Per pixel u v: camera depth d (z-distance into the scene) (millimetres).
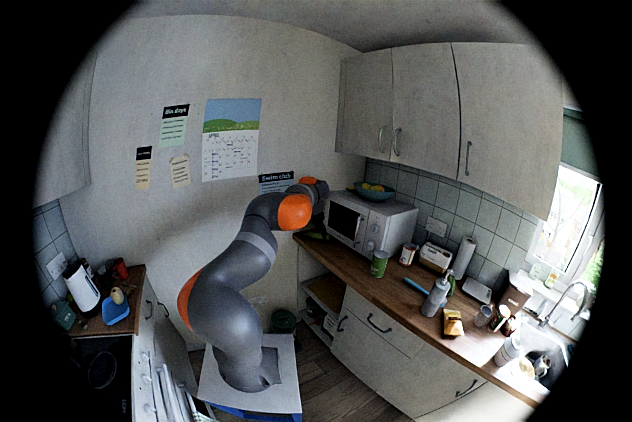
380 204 1021
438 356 470
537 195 271
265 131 904
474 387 273
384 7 361
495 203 636
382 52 671
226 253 458
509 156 357
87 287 236
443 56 416
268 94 819
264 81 770
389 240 934
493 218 658
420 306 661
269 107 857
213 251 959
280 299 1385
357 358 910
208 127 715
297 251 1314
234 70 646
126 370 166
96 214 401
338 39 817
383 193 973
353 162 1329
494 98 320
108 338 208
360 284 814
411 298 714
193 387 534
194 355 972
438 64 463
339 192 1187
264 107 842
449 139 585
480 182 509
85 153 252
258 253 484
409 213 977
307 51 794
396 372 655
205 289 354
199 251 905
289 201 627
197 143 717
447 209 923
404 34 562
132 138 459
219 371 449
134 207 584
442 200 943
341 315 981
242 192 958
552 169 187
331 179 1270
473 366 305
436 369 464
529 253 511
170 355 553
